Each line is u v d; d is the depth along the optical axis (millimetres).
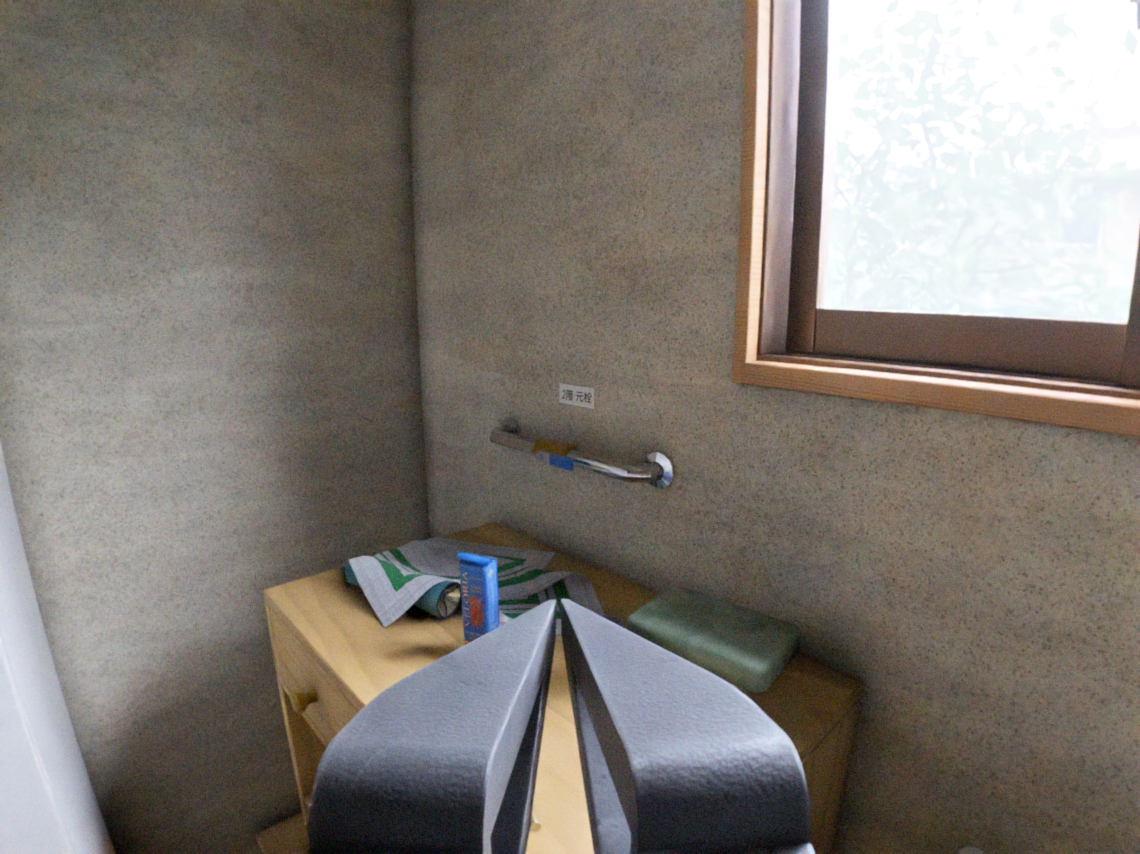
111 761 869
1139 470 404
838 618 605
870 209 585
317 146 946
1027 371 499
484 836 62
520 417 942
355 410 1072
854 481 573
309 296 982
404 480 1164
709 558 716
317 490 1047
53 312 744
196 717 955
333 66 937
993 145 495
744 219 601
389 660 624
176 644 919
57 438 770
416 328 1128
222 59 826
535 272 864
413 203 1079
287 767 1082
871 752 596
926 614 539
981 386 465
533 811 429
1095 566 433
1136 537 411
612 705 79
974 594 505
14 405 729
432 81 980
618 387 782
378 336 1078
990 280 517
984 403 462
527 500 963
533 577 800
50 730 573
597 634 111
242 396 936
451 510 1144
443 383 1094
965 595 511
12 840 438
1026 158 479
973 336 527
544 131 806
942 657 532
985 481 487
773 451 633
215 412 911
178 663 925
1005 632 489
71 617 810
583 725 110
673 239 683
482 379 1002
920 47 522
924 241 553
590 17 715
